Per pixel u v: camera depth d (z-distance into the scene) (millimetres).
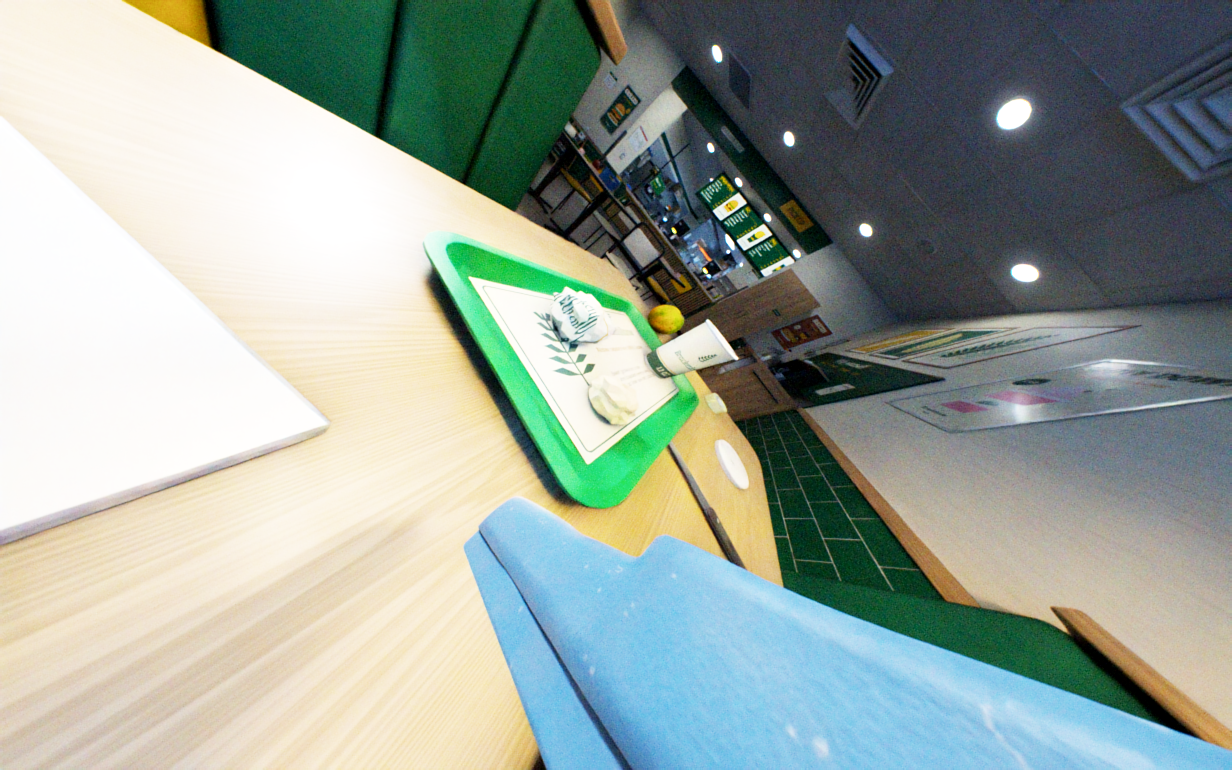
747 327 4024
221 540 61
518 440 136
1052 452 779
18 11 87
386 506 85
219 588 57
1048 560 545
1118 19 968
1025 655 390
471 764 69
